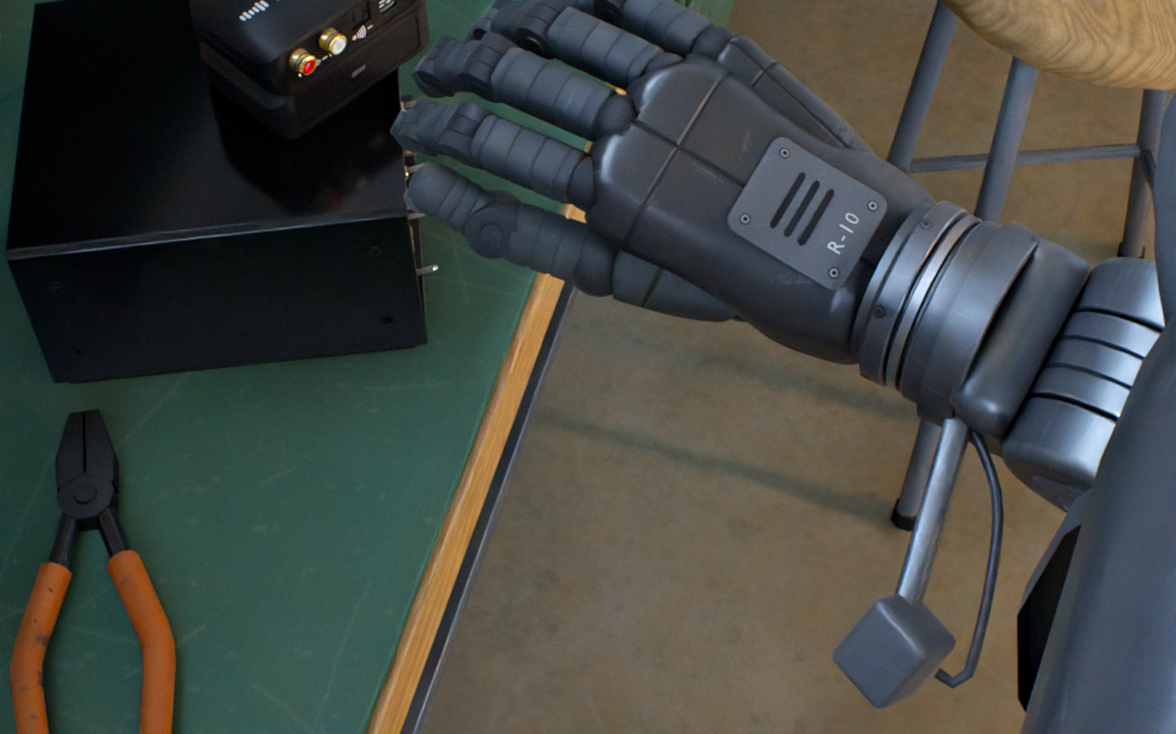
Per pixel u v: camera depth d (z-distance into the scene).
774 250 0.604
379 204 0.749
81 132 0.778
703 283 0.612
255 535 0.763
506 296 0.829
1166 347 0.172
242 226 0.746
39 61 0.804
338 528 0.764
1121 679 0.147
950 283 0.590
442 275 0.837
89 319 0.775
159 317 0.778
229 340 0.794
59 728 0.715
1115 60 1.332
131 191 0.758
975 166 1.768
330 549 0.758
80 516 0.757
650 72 0.614
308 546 0.759
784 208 0.605
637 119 0.608
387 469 0.780
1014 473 0.607
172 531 0.766
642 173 0.604
